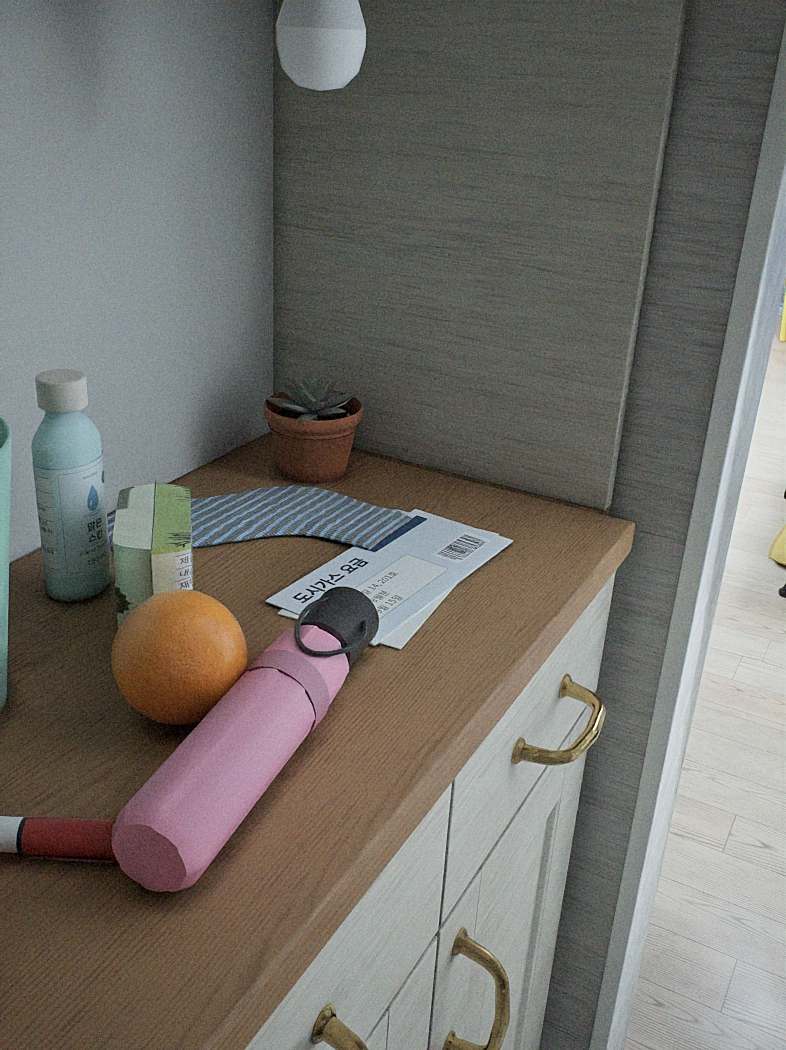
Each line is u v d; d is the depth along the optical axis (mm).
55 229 746
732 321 825
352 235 942
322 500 895
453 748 612
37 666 664
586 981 1161
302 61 679
